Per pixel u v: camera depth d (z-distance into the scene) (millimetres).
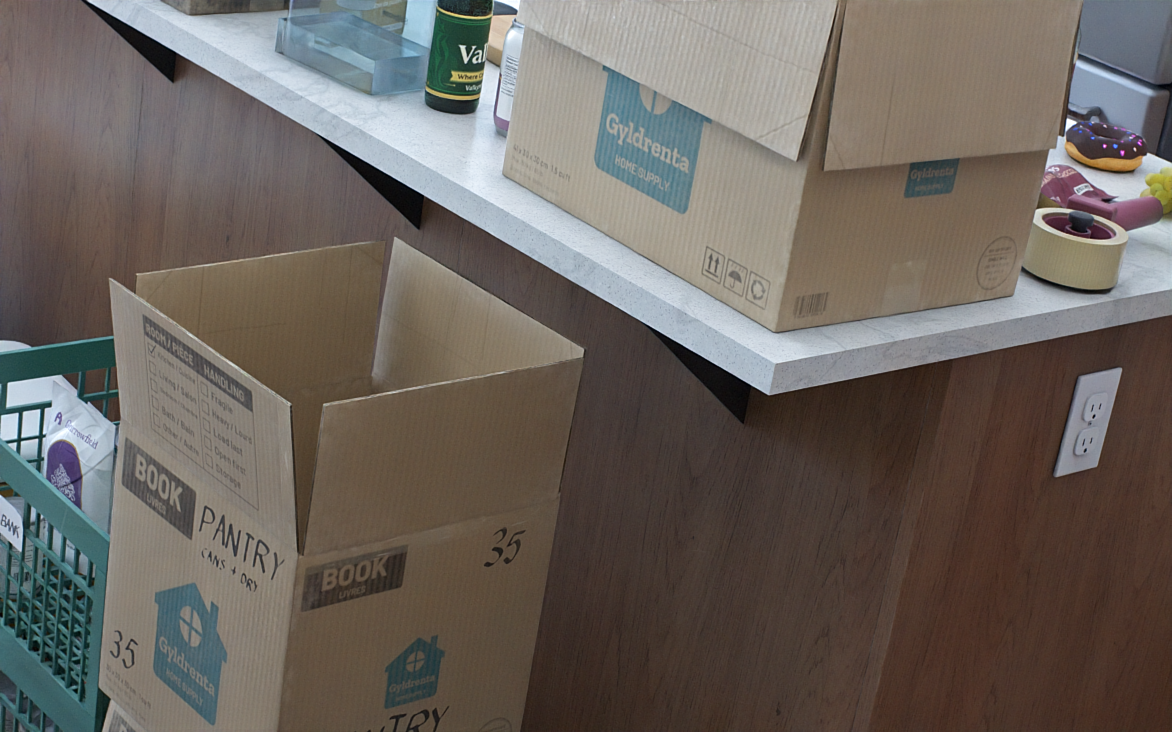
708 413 2605
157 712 2488
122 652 2525
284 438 2195
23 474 2675
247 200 3238
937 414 2354
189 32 2762
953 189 2245
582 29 2315
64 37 3560
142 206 3452
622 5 2268
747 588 2597
